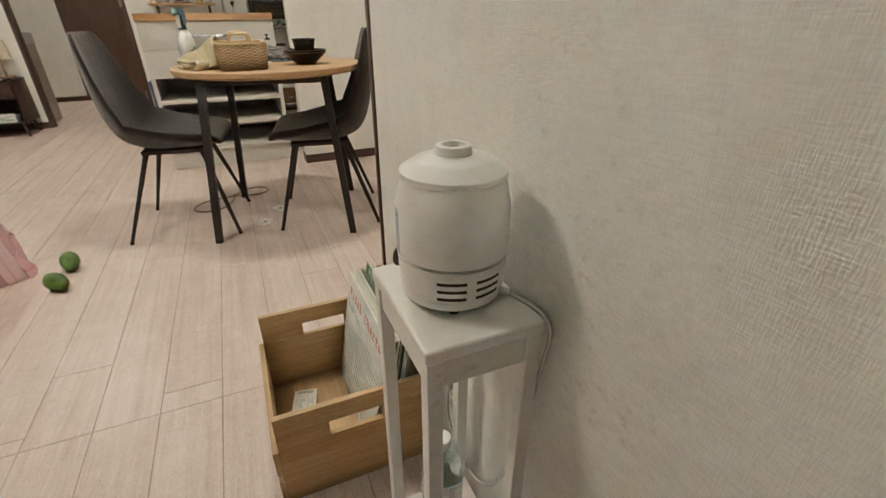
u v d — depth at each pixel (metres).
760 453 0.319
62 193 2.648
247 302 1.609
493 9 0.522
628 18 0.353
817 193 0.257
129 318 1.531
